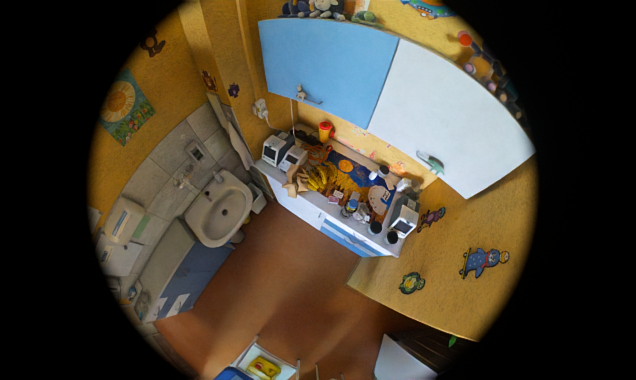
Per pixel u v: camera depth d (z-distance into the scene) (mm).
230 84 601
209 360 864
